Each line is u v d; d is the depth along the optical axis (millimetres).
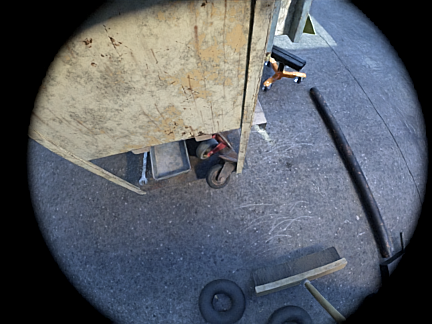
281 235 907
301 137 1135
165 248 888
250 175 1039
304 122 1181
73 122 332
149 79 295
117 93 302
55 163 1086
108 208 969
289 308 726
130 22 202
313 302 772
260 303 781
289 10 276
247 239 902
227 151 938
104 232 916
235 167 846
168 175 888
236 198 987
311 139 1129
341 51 1500
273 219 940
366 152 1087
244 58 301
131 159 1090
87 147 422
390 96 1288
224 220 942
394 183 999
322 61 1433
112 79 273
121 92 303
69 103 287
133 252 878
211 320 702
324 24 1690
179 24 223
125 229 924
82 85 264
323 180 1020
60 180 1037
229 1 209
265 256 868
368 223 913
